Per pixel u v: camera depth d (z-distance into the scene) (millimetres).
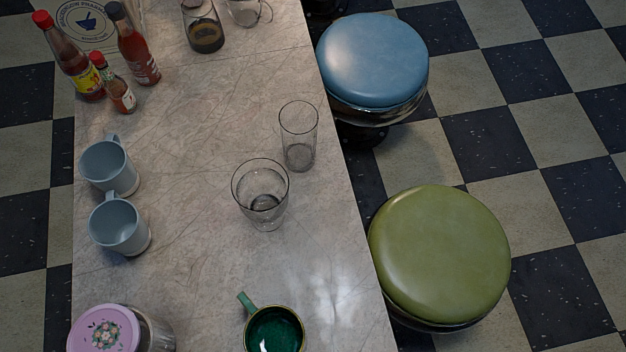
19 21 1968
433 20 2020
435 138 1748
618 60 1939
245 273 745
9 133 1719
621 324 1453
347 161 1695
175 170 826
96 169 772
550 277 1516
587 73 1904
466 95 1841
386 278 1083
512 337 1428
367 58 1374
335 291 735
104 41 896
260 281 740
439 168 1690
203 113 882
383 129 1747
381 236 1126
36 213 1579
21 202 1596
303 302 726
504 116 1799
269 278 742
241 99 898
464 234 1134
